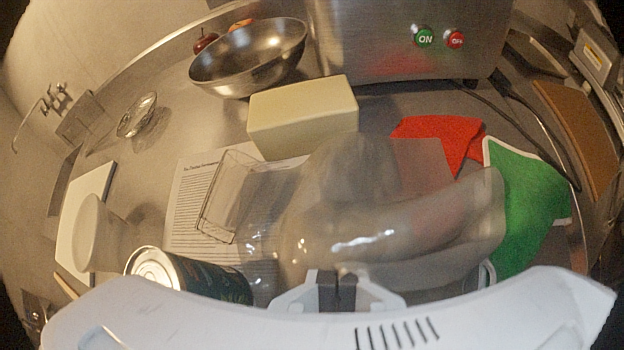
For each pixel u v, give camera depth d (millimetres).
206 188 240
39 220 411
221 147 269
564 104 188
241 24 378
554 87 215
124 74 458
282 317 52
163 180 262
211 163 258
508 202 153
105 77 450
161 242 212
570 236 125
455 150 197
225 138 276
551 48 336
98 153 375
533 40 323
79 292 174
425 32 159
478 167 192
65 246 223
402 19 157
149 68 479
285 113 192
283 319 51
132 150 324
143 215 238
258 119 195
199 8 388
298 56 264
